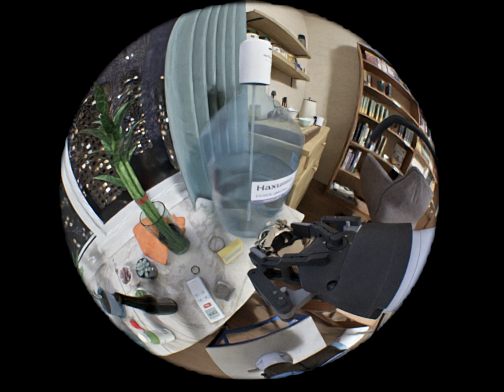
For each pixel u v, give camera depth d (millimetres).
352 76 573
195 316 209
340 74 656
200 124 354
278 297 62
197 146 357
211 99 318
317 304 413
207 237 422
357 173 1052
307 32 398
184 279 296
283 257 101
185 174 406
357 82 583
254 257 133
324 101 1003
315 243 109
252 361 101
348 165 1026
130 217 393
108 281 159
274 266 101
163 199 521
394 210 335
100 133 72
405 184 251
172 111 274
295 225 175
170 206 515
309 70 849
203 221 474
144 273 244
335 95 872
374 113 612
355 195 1291
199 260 354
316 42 484
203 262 350
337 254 78
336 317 409
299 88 943
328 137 1226
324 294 53
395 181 325
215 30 126
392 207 346
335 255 79
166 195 528
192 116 292
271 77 589
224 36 164
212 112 348
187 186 410
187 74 205
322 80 848
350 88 695
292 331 206
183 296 252
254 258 131
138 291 179
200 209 519
